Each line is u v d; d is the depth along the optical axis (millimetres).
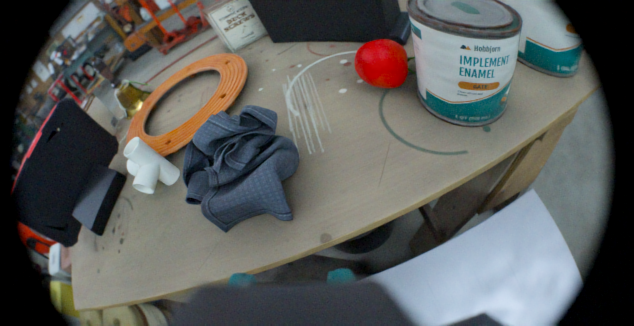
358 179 252
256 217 261
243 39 470
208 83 441
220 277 234
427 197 223
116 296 251
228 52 493
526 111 229
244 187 228
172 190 320
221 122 253
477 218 840
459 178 220
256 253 239
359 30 353
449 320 272
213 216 235
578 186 709
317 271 614
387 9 313
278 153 253
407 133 263
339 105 312
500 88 194
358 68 278
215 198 241
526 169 348
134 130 407
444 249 333
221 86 383
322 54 384
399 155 252
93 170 329
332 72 351
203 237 266
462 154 231
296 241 235
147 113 428
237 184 260
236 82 375
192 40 2731
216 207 231
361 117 292
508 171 344
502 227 316
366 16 322
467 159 227
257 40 483
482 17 158
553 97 224
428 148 247
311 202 253
